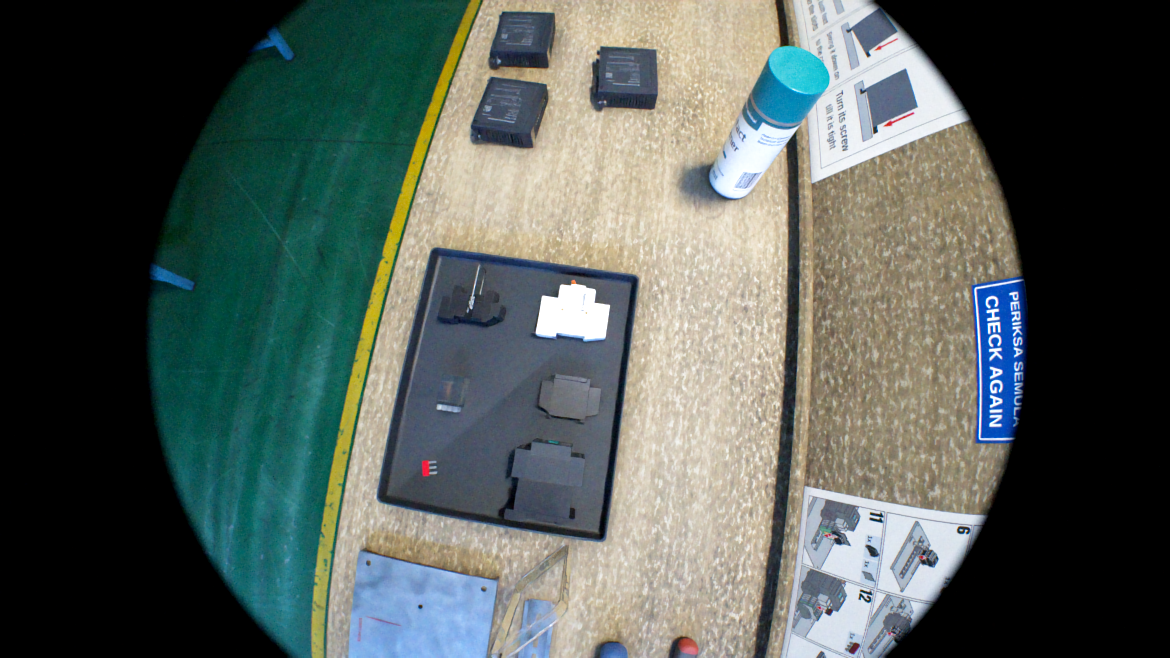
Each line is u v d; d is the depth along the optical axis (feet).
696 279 1.644
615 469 1.412
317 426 4.029
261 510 3.824
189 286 4.249
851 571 1.155
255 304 4.301
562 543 1.429
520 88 1.714
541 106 1.730
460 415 1.511
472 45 1.900
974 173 1.039
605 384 1.541
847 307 1.404
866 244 1.379
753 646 1.348
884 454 1.172
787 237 1.690
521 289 1.617
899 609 0.972
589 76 1.857
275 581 3.664
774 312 1.619
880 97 1.394
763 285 1.642
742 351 1.584
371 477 1.466
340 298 4.324
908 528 1.041
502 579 1.398
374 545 1.413
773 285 1.643
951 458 0.988
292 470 3.925
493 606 1.336
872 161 1.404
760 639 1.353
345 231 4.495
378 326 4.262
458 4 5.284
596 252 1.664
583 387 1.502
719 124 1.807
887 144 1.351
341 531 1.421
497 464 1.475
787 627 1.282
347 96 4.918
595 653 1.344
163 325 4.234
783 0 1.915
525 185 1.726
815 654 1.153
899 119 1.312
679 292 1.632
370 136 4.773
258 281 4.361
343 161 4.696
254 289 4.340
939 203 1.152
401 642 1.298
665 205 1.713
